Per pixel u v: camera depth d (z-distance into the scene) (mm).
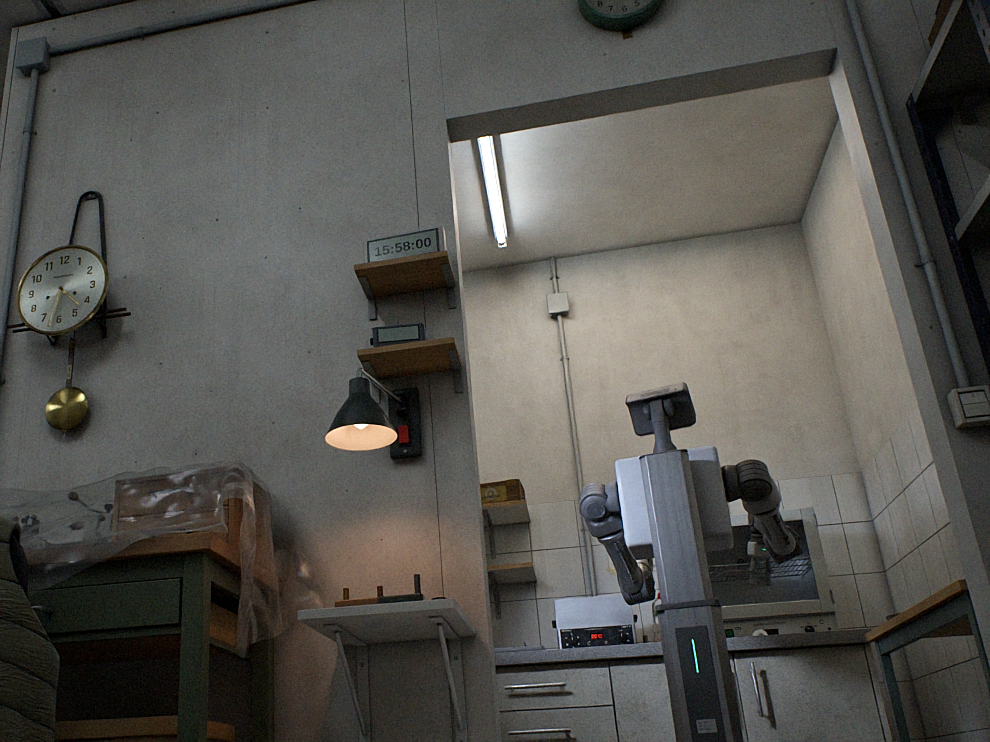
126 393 2357
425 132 2427
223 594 2027
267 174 2498
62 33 2872
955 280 1976
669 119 3446
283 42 2650
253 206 2471
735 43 2305
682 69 2314
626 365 4059
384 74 2525
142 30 2764
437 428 2129
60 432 2362
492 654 1980
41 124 2756
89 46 2825
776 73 2311
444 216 2324
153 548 1689
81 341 2446
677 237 4184
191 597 1655
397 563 2040
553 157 3629
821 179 3752
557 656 3104
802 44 2260
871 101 2166
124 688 2084
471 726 1886
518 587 3828
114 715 2067
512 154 3604
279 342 2306
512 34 2473
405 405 2143
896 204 2065
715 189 3858
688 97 2381
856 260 3456
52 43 2866
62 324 2358
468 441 2101
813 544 3266
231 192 2504
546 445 4016
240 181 2510
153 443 2288
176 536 1686
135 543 1700
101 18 2855
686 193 3878
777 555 2878
